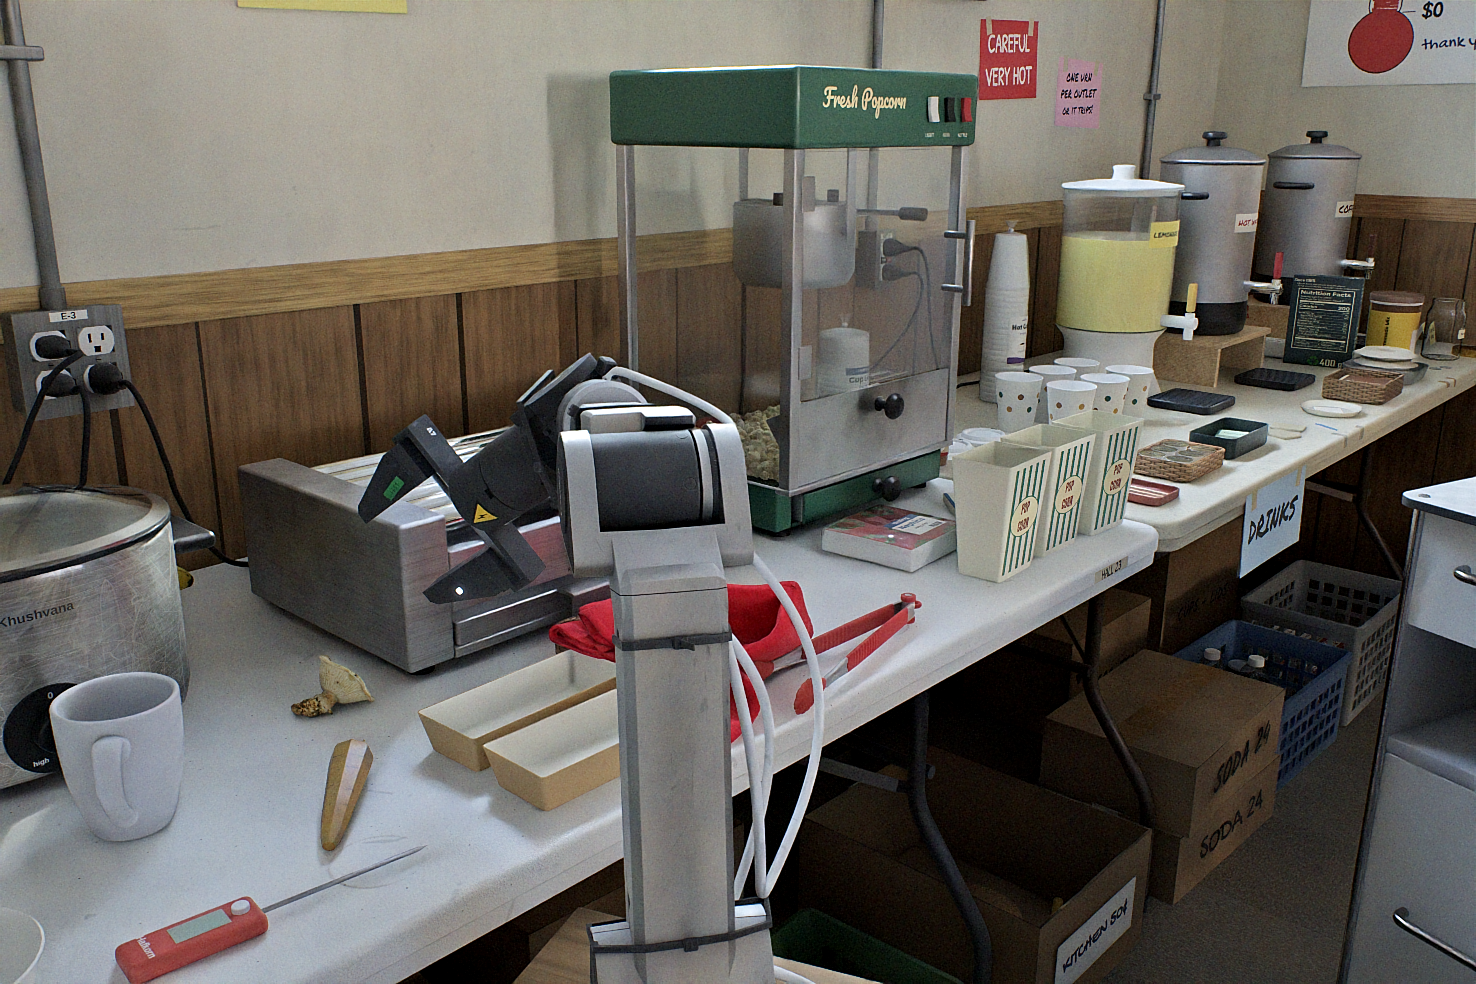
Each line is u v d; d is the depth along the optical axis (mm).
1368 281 3128
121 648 1000
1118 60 2870
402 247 1600
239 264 1448
